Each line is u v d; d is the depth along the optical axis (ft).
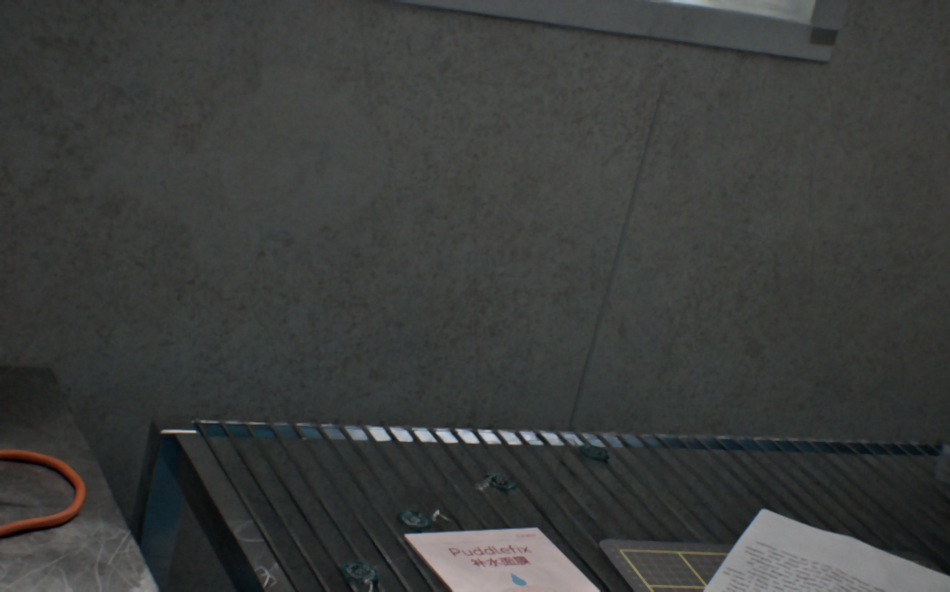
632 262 5.739
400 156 5.277
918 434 6.505
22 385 4.925
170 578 5.530
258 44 4.978
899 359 6.332
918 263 6.196
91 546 4.256
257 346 5.337
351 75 5.119
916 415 6.466
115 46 4.827
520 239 5.545
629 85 5.483
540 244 5.580
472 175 5.394
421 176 5.329
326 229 5.276
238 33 4.944
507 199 5.472
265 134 5.088
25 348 5.060
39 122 4.828
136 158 4.969
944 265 6.244
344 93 5.132
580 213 5.593
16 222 4.910
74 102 4.843
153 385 5.255
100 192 4.967
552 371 5.783
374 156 5.245
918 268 6.205
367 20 5.074
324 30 5.036
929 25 5.827
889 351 6.300
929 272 6.230
